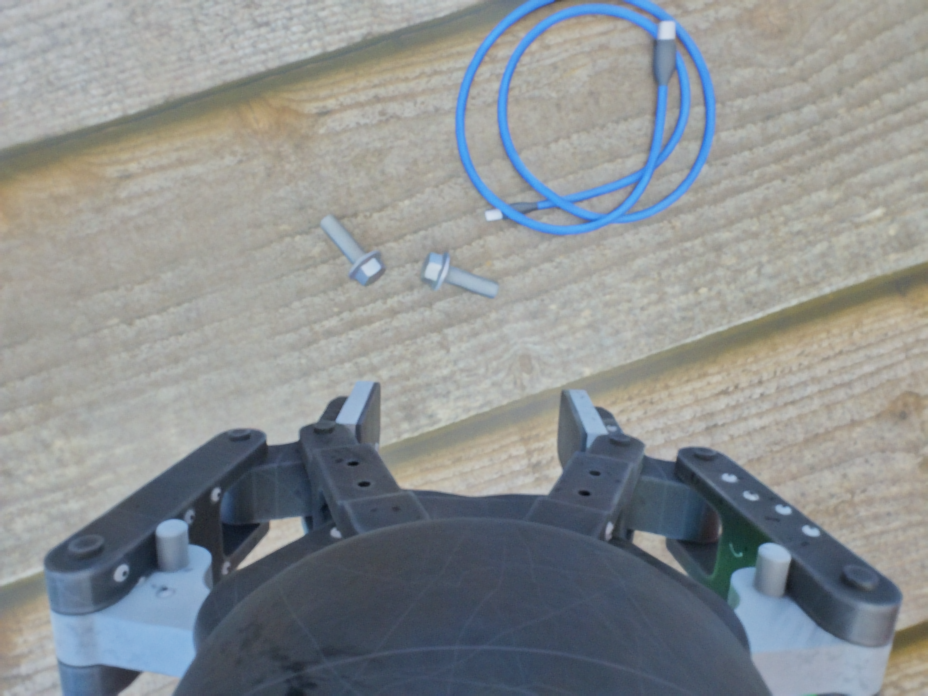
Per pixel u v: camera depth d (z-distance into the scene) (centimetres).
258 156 43.8
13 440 43.7
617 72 45.1
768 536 11.8
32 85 42.6
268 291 44.3
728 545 13.0
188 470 13.3
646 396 46.4
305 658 5.3
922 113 46.7
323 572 6.6
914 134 46.7
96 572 10.0
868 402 47.5
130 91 43.0
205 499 12.6
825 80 46.1
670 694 5.1
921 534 48.3
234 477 13.7
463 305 45.2
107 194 43.2
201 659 6.6
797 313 46.8
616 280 45.8
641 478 15.0
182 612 10.2
